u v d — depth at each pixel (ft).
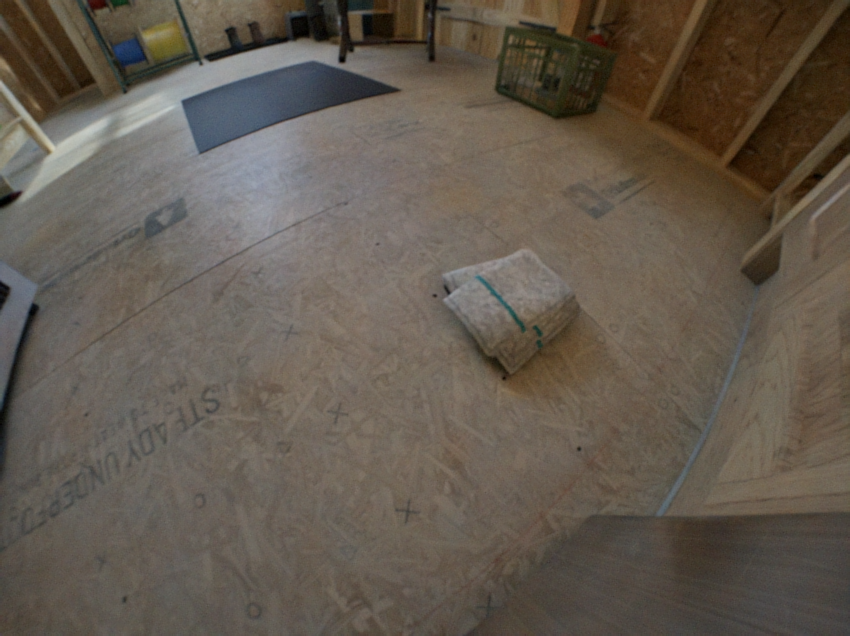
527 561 0.934
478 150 2.446
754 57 2.087
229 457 1.078
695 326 1.553
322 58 4.652
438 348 1.403
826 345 0.577
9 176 2.703
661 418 1.241
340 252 1.697
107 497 0.898
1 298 1.076
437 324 1.471
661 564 0.440
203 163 2.324
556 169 2.376
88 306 1.423
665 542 0.486
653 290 1.683
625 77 3.530
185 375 1.249
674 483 1.072
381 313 1.490
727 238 2.141
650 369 1.384
